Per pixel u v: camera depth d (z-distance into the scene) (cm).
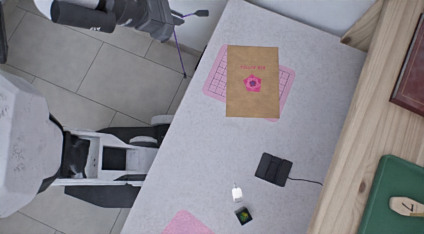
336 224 58.0
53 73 179.3
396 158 58.8
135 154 101.8
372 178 60.0
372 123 62.4
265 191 93.3
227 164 94.9
